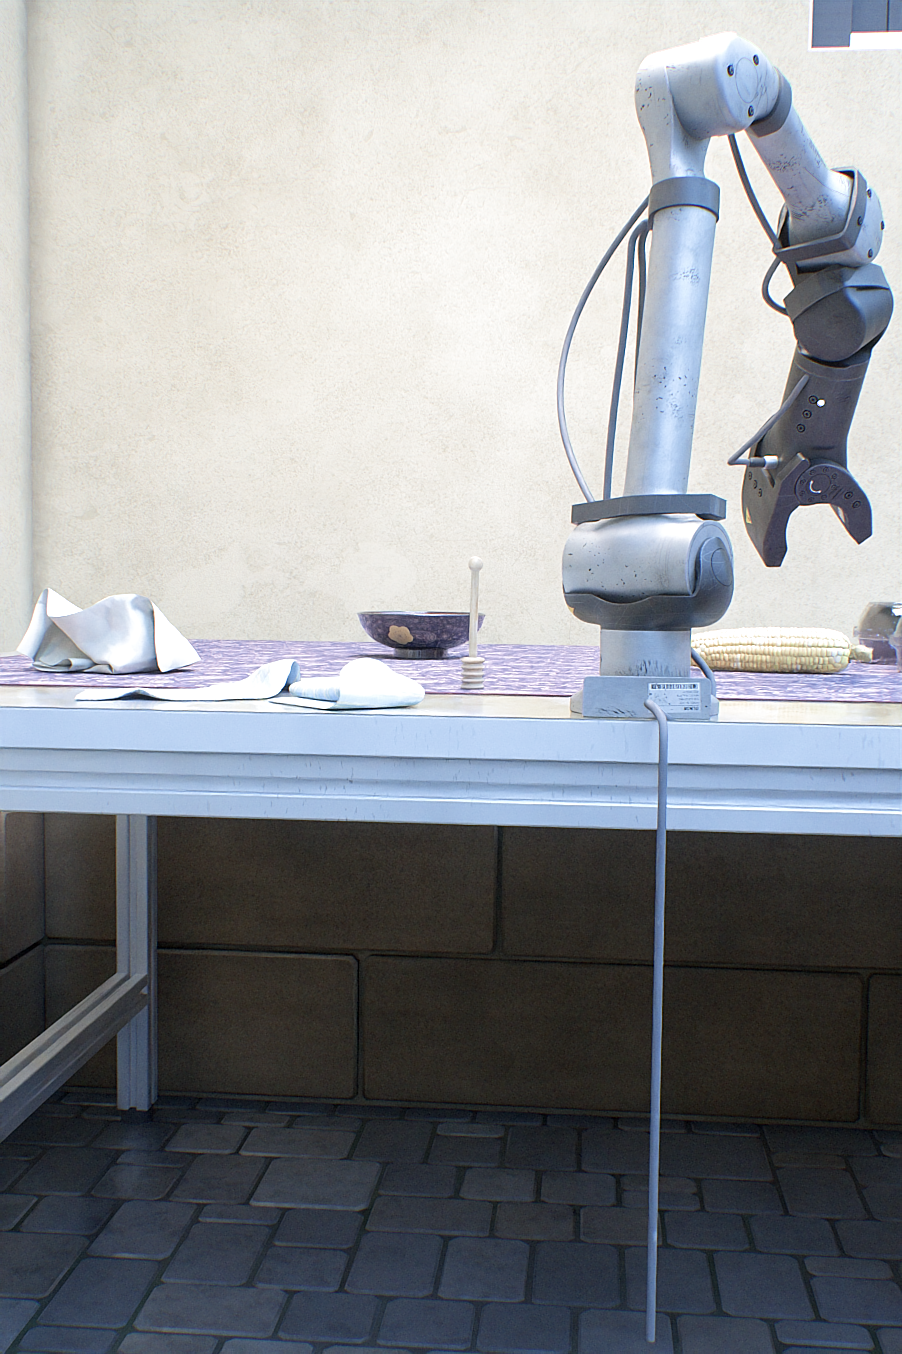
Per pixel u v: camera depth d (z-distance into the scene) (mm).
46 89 2170
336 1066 2215
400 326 2145
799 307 1245
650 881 2149
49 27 2163
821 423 1296
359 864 2190
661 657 1023
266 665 1191
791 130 1138
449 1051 2199
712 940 2147
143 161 2164
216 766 1033
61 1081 1782
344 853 2191
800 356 1279
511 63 2103
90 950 2240
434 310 2139
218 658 1636
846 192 1190
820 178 1177
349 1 2119
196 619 2205
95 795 1043
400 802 1022
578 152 2103
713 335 2103
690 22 2076
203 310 2171
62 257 2186
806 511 2108
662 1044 2166
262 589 2192
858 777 989
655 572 1007
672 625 1016
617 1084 2178
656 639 1021
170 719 1024
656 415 1033
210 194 2158
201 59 2145
